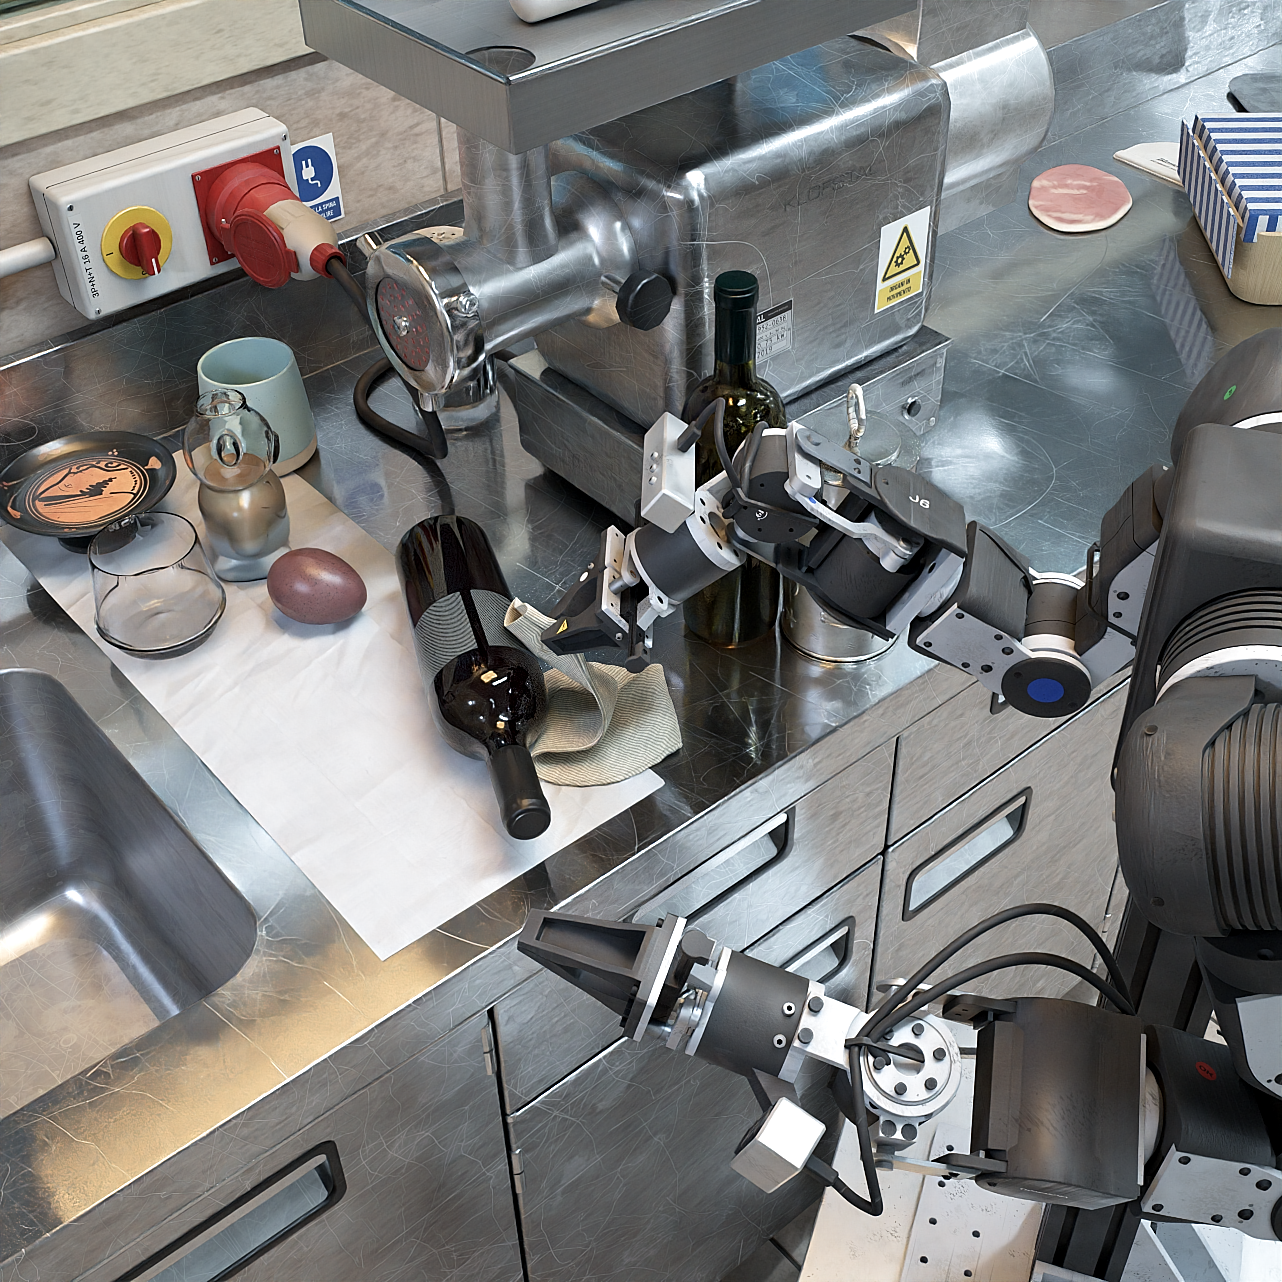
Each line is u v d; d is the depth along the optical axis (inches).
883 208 48.99
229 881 42.61
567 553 52.81
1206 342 61.72
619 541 43.97
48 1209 35.59
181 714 47.39
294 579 48.76
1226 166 64.10
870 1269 51.00
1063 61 72.70
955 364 60.97
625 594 42.28
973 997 31.92
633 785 44.82
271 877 42.66
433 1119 44.29
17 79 49.44
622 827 43.70
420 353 44.69
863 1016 30.98
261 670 48.77
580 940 31.84
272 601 51.25
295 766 45.69
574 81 38.25
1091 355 61.22
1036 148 55.18
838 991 57.46
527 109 37.77
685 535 41.17
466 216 44.66
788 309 48.43
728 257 45.62
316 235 51.22
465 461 56.91
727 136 44.97
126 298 53.29
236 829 43.98
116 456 54.74
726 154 44.56
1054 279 65.66
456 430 58.41
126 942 53.43
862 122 46.83
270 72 55.26
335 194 59.25
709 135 45.05
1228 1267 50.36
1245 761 26.63
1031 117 53.62
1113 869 69.72
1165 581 30.43
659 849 43.39
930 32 50.36
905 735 51.04
